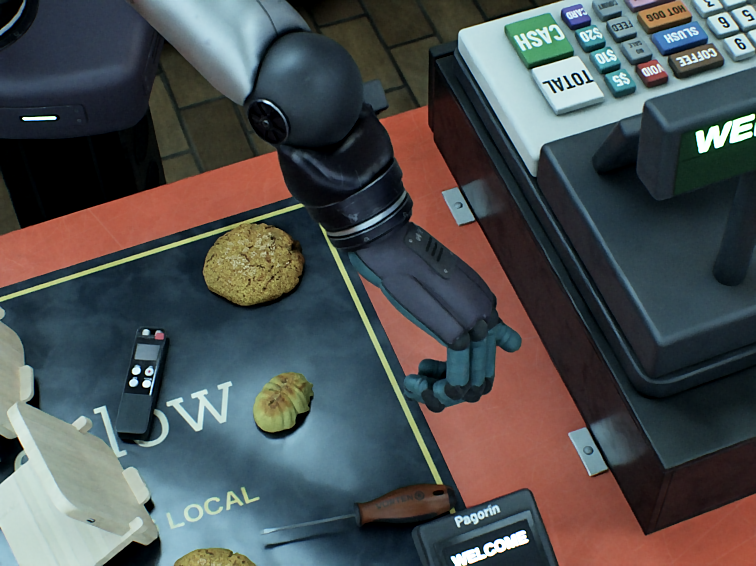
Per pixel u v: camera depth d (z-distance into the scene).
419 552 0.903
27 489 1.064
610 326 1.009
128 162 1.654
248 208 1.245
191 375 1.145
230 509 1.074
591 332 1.032
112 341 1.167
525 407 1.119
